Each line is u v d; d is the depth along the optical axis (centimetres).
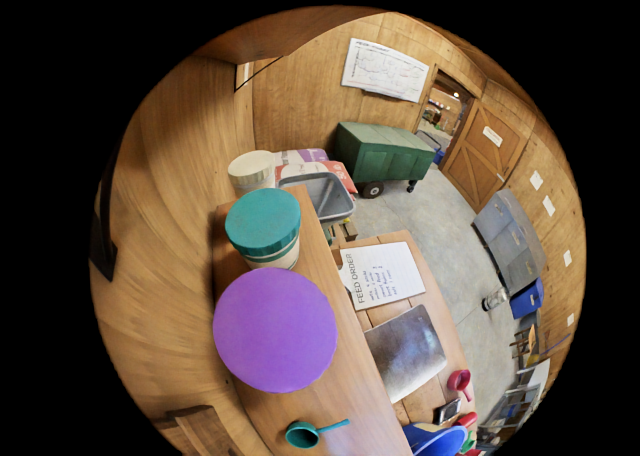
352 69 101.2
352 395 18.2
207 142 22.6
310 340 12.3
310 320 13.1
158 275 9.3
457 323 147.7
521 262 139.4
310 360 11.6
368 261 63.1
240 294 13.1
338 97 135.8
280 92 110.4
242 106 59.3
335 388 18.6
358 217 195.4
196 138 16.9
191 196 18.4
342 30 42.2
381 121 177.9
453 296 163.0
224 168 37.8
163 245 10.9
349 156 164.5
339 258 62.4
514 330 145.2
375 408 17.3
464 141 209.1
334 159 216.6
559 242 70.8
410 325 50.9
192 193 18.7
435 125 624.6
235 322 11.9
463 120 185.4
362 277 59.8
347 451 12.7
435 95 512.0
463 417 30.4
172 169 11.6
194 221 19.5
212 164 27.6
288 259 22.9
